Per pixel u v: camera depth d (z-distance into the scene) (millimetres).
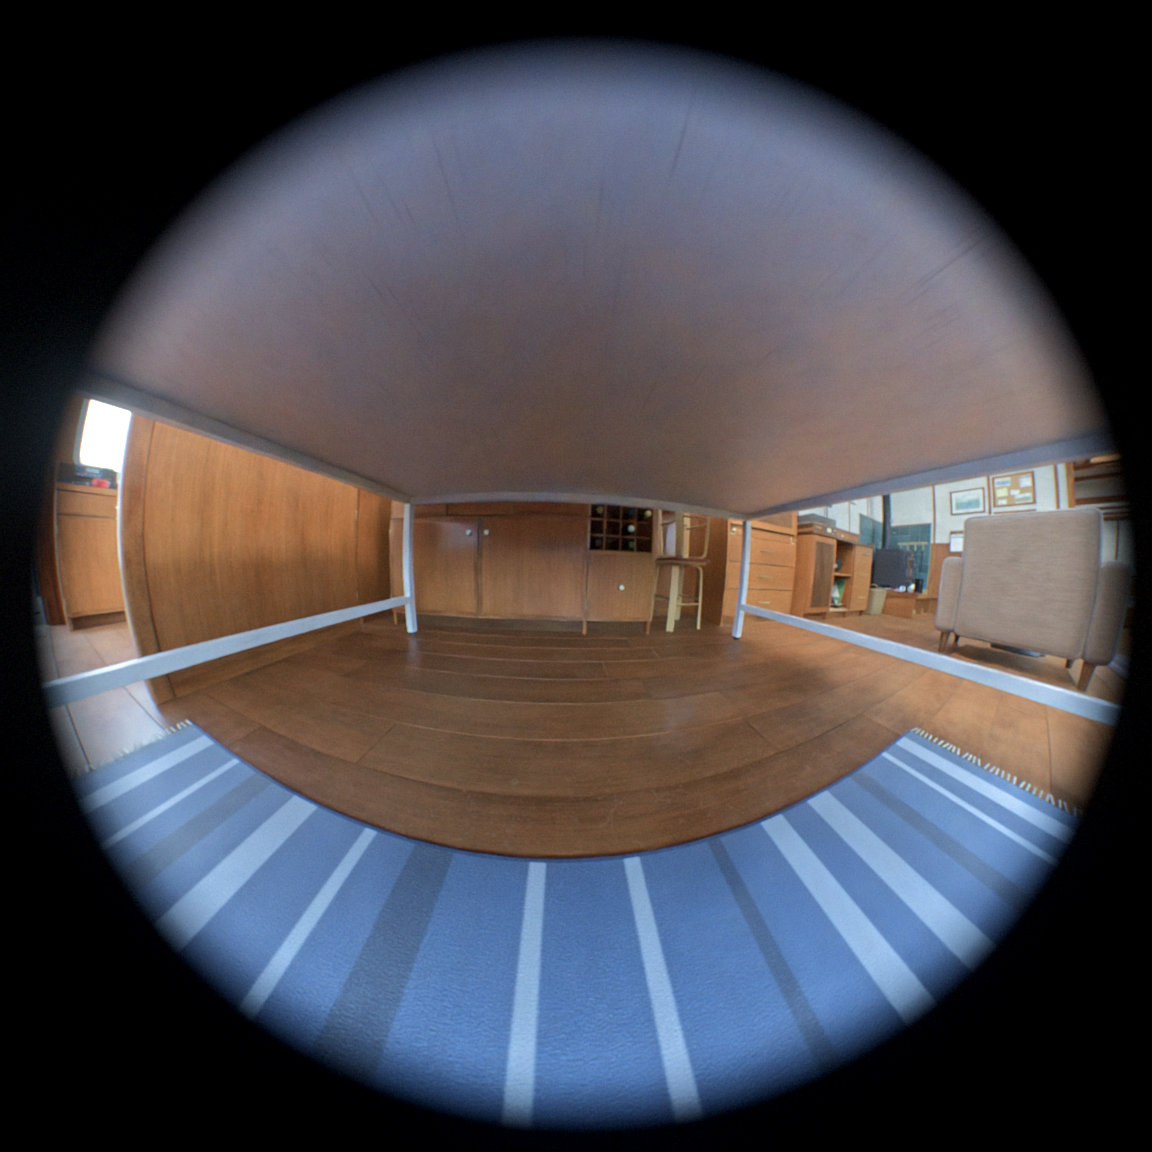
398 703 443
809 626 623
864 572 1376
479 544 1045
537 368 259
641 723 469
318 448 342
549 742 403
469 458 555
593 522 1221
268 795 121
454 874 139
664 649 954
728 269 96
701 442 435
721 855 163
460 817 217
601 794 285
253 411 161
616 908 121
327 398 216
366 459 458
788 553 1322
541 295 145
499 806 247
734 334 165
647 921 105
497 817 229
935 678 355
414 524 1002
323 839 115
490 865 159
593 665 791
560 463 617
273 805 115
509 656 827
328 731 286
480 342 200
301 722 276
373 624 1004
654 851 185
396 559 1012
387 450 438
